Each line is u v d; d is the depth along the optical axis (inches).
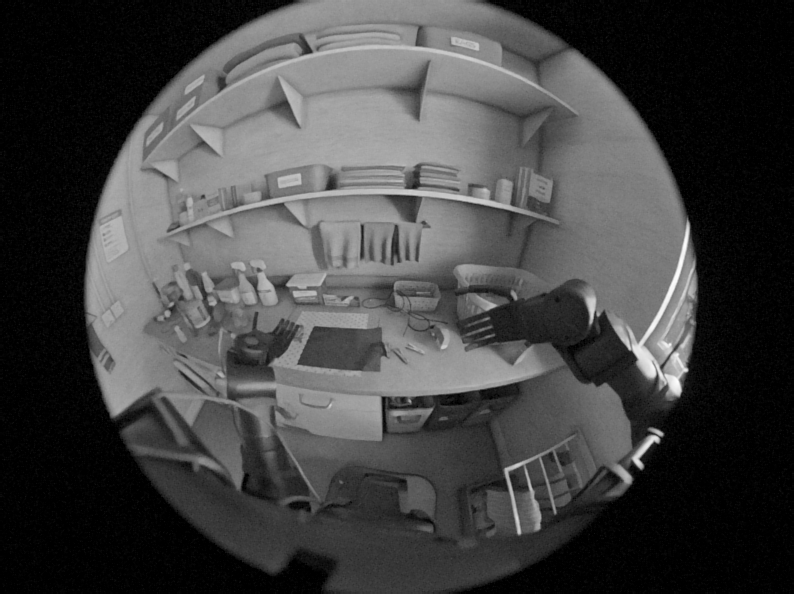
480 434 38.68
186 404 27.68
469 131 22.71
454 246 35.34
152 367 18.70
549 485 9.69
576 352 6.38
